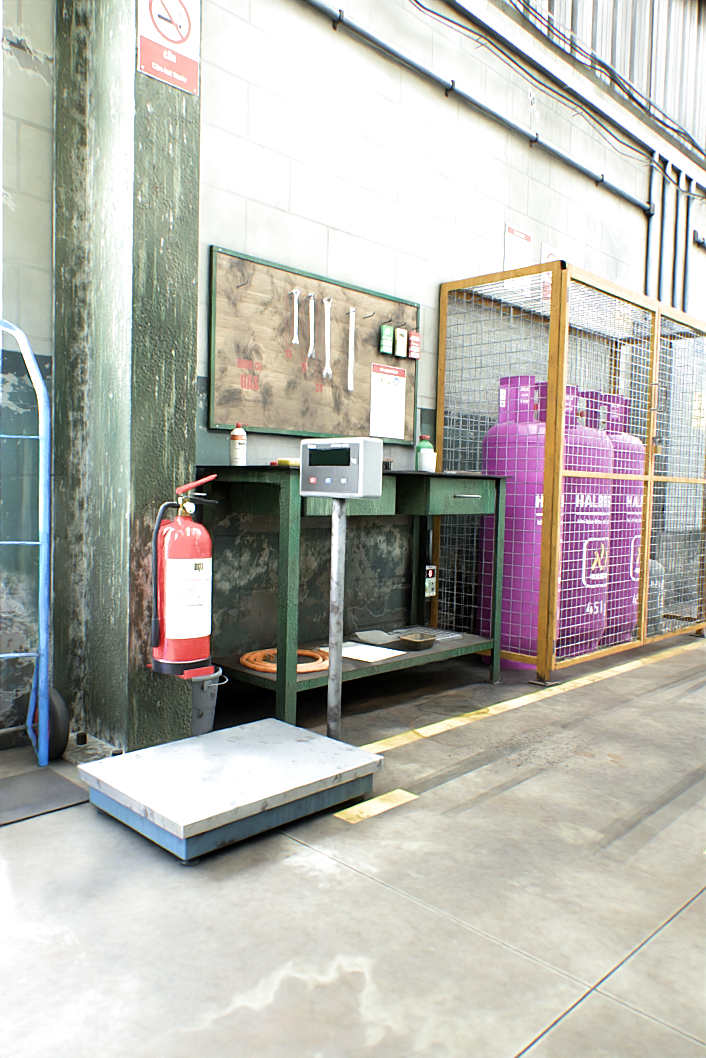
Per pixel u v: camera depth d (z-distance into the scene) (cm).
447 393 359.0
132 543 206.2
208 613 205.1
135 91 199.7
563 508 359.5
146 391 206.6
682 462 453.2
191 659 201.2
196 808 166.0
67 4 230.2
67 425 237.3
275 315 291.2
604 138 449.5
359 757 199.9
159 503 211.2
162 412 210.4
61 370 235.0
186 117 210.6
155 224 205.8
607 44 488.3
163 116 205.7
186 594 199.6
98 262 233.1
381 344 330.6
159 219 206.5
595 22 478.4
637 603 414.5
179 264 211.5
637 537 375.2
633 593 410.6
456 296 367.2
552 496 322.0
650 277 504.1
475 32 359.5
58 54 229.1
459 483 300.5
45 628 211.3
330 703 217.2
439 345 360.3
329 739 213.4
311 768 191.2
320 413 309.9
